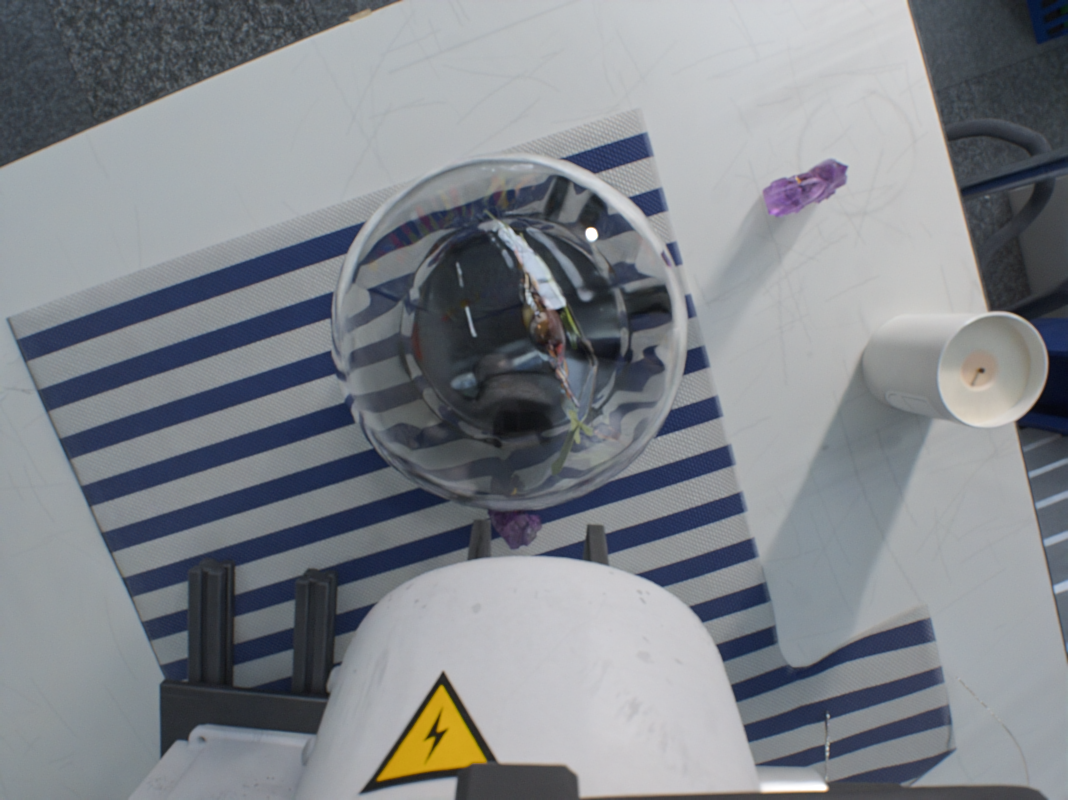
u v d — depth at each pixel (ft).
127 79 3.775
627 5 1.062
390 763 0.250
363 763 0.257
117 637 1.224
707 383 1.164
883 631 1.250
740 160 1.106
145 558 1.193
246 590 1.206
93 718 1.251
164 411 1.148
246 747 1.120
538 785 0.179
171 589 1.204
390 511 1.187
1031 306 2.008
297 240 1.102
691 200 1.116
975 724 1.297
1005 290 4.096
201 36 3.747
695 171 1.108
